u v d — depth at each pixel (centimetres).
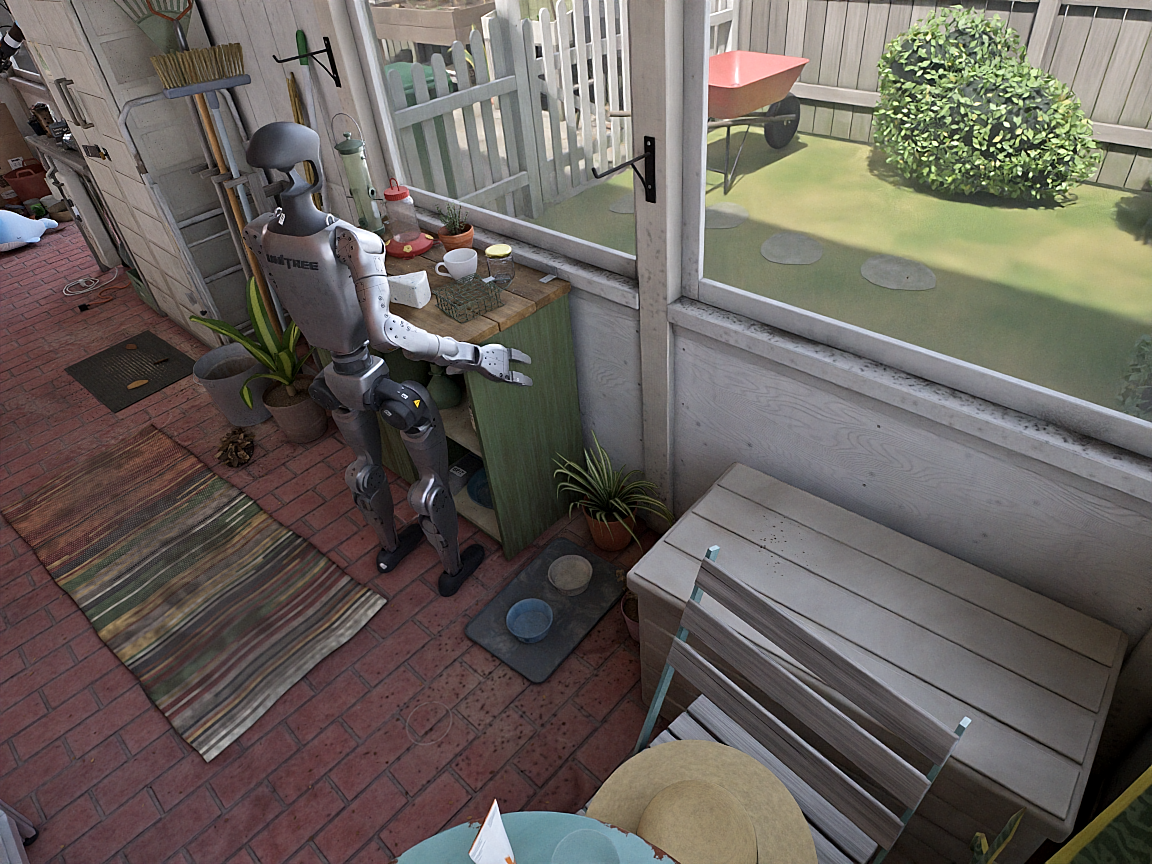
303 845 156.7
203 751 174.8
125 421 292.2
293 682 188.5
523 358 170.7
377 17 198.5
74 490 258.8
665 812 103.8
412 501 188.3
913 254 129.2
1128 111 374.0
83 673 196.3
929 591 135.0
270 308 280.3
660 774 117.4
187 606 212.0
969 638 126.4
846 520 150.8
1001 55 373.1
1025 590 133.3
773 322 154.5
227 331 236.8
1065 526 128.8
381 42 203.2
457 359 153.4
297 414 260.2
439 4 179.0
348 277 147.2
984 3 393.3
